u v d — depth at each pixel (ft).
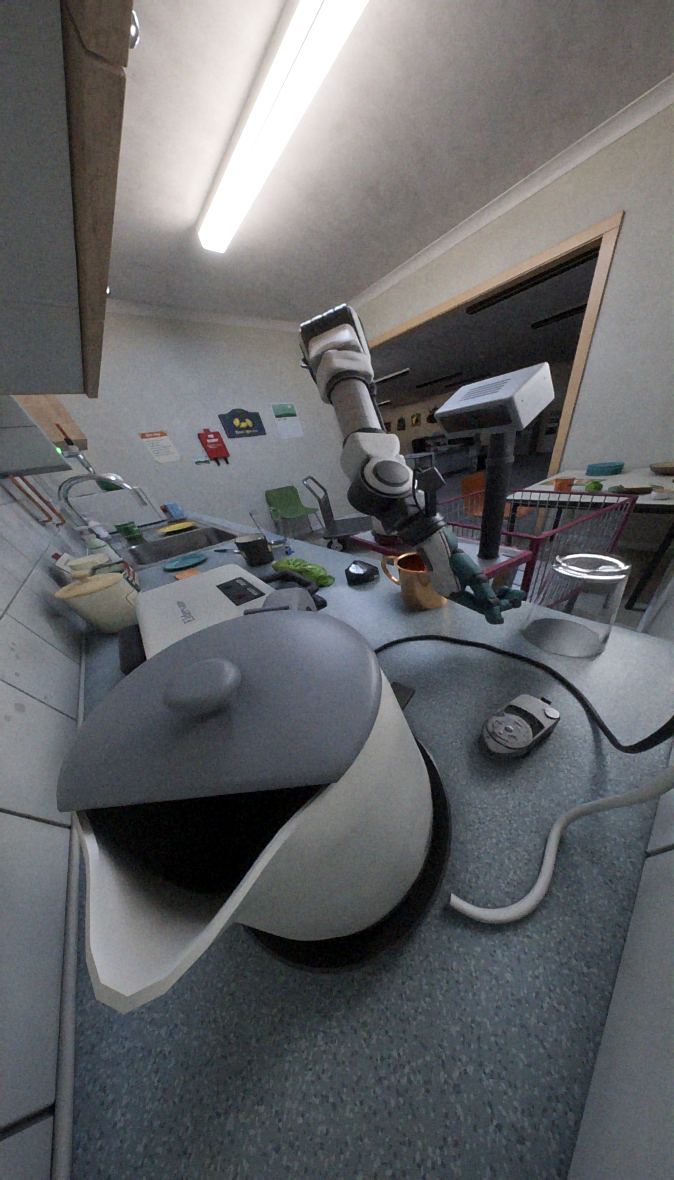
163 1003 0.502
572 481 4.769
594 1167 0.319
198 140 3.524
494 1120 0.382
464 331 11.999
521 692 0.973
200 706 0.274
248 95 3.156
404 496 1.062
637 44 3.234
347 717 0.301
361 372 1.230
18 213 0.686
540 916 0.532
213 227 4.501
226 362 8.266
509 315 10.983
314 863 0.276
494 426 1.477
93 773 0.281
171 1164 0.385
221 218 4.343
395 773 0.363
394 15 2.730
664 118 3.858
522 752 0.755
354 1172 0.366
